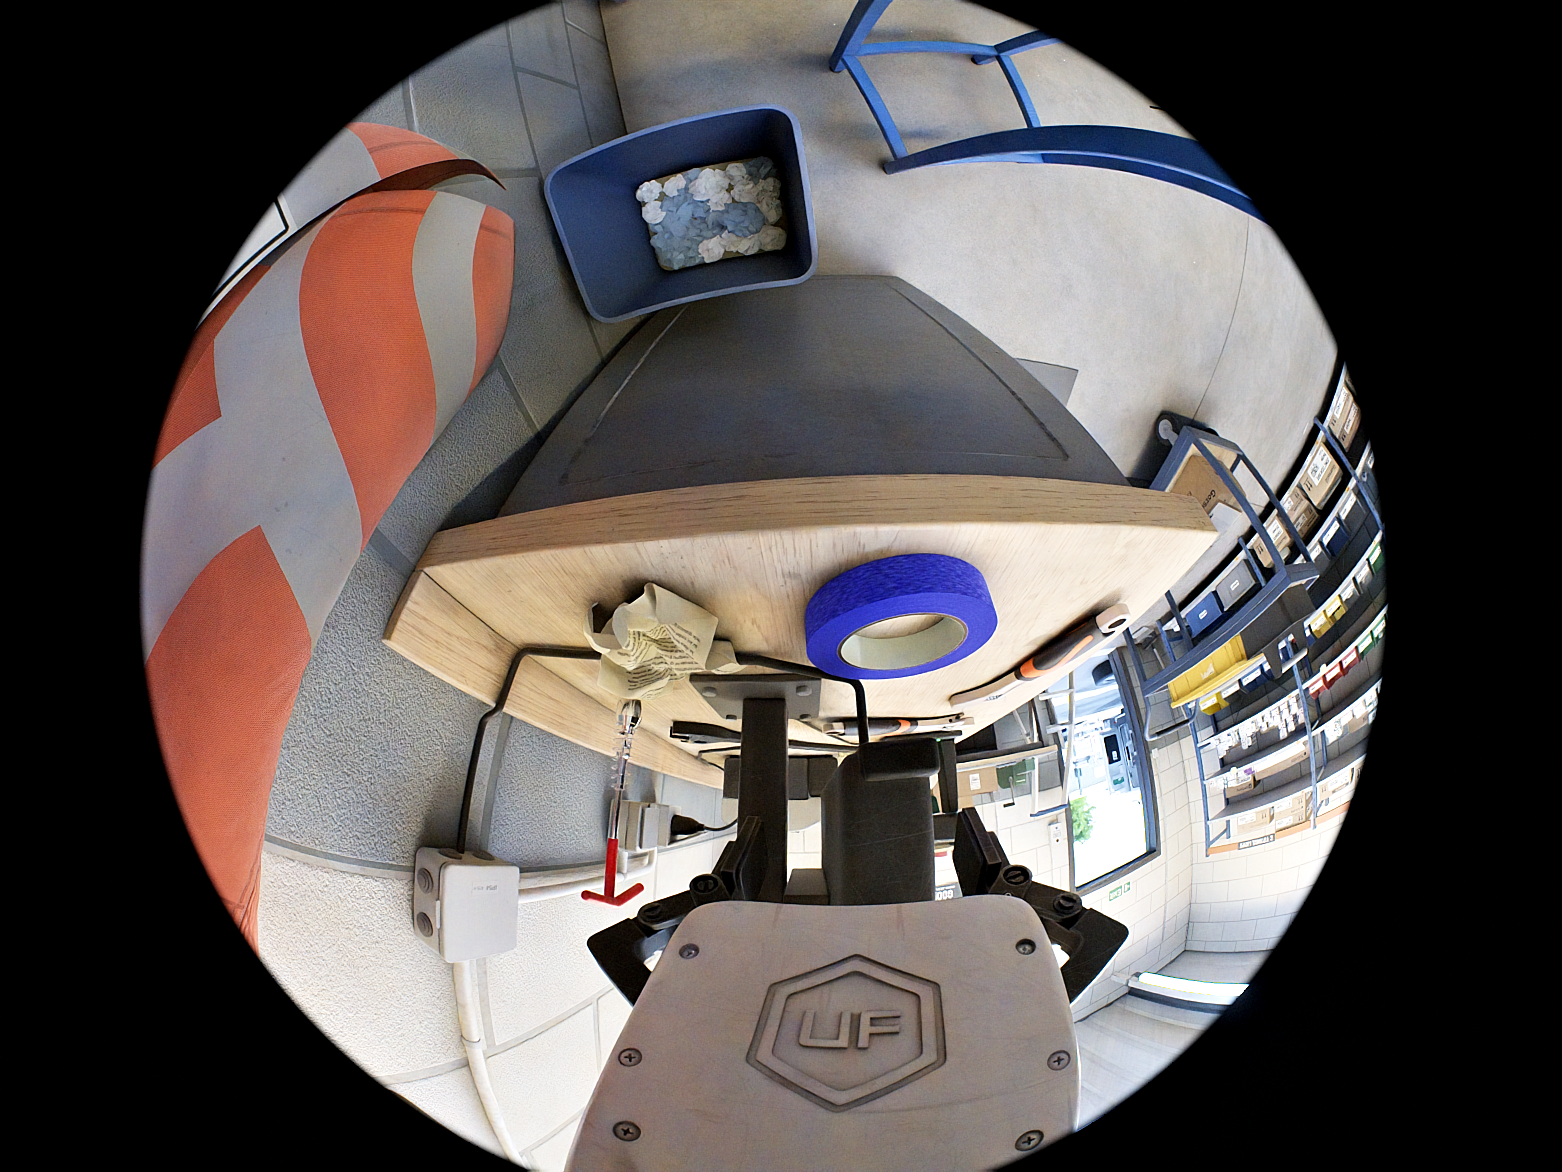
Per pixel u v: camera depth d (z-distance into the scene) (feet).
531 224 0.797
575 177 0.771
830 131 1.174
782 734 1.087
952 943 0.173
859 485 0.585
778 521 0.558
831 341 1.244
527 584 0.684
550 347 1.143
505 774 0.903
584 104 0.610
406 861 0.448
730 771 2.403
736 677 1.047
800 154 0.694
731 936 0.221
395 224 0.179
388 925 0.294
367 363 0.285
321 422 0.229
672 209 1.366
